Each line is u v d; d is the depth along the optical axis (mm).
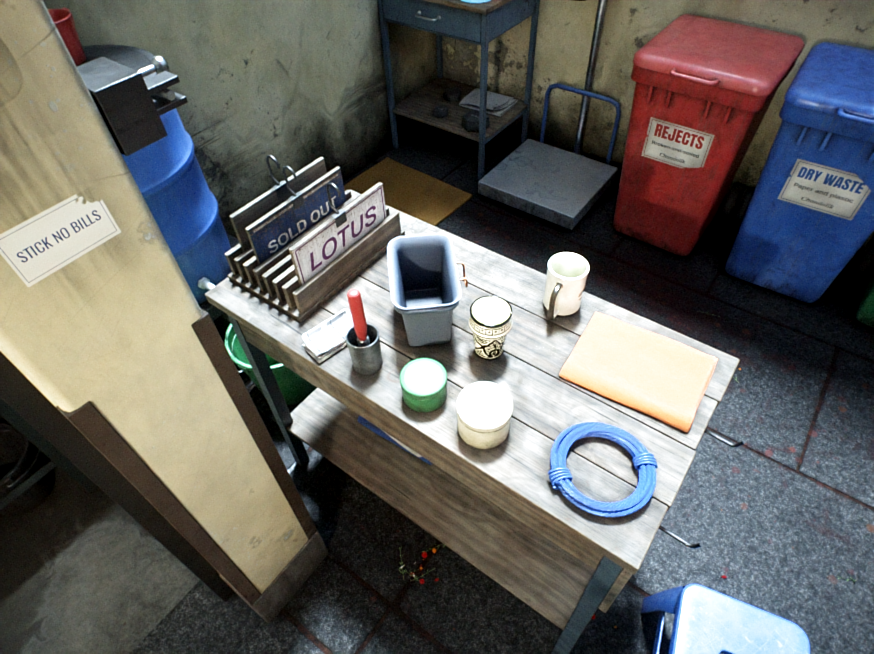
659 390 1039
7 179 573
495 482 945
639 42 2475
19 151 571
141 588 1599
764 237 2145
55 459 1634
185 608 1557
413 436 1094
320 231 1143
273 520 1311
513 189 2665
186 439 954
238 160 2359
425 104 3008
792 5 2072
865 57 1857
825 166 1847
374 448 1610
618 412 1016
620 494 911
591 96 2632
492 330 1023
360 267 1282
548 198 2608
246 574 1316
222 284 1278
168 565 1641
